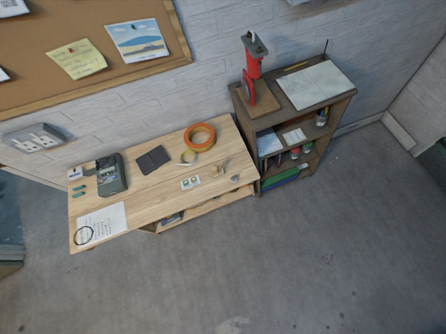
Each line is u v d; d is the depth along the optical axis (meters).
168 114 0.912
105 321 1.340
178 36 0.648
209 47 0.732
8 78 0.554
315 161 1.496
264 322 1.310
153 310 1.357
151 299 1.384
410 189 1.645
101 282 1.437
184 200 0.861
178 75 0.775
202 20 0.651
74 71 0.616
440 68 1.323
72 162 0.926
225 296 1.377
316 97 0.833
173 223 1.503
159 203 0.859
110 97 0.743
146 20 0.584
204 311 1.345
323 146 1.291
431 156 1.612
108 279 1.443
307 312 1.325
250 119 0.811
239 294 1.379
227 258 1.475
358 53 1.068
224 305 1.356
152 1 0.555
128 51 0.626
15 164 0.819
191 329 1.307
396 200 1.611
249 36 0.643
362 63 1.151
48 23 0.511
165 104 0.863
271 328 1.296
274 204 1.630
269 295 1.371
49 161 0.872
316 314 1.319
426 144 1.614
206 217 1.604
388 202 1.607
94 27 0.553
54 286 1.436
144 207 0.854
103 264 1.485
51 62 0.580
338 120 1.035
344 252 1.467
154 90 0.788
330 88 0.851
